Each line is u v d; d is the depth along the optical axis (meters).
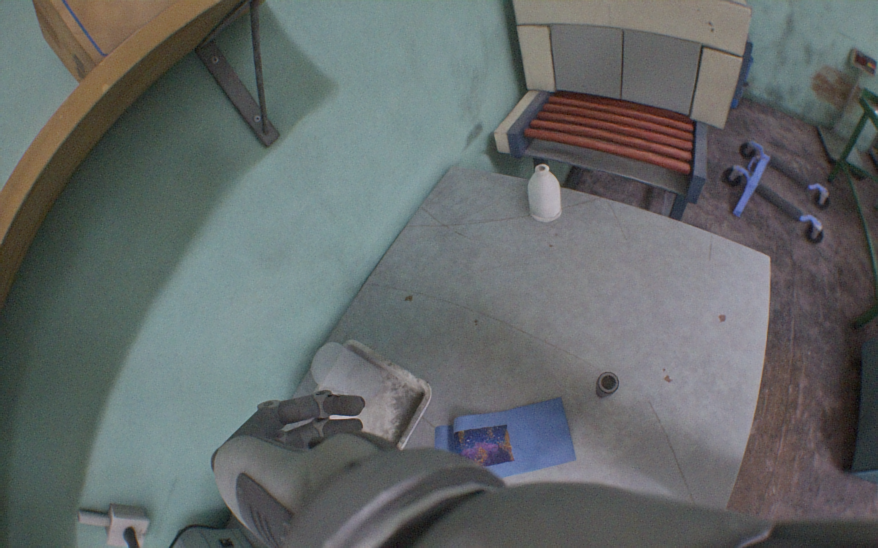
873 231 0.984
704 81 0.549
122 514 0.242
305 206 0.477
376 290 0.634
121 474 0.264
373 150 0.555
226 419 0.447
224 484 0.090
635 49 0.585
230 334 0.424
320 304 0.580
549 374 0.474
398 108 0.560
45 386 0.158
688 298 0.466
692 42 0.482
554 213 0.595
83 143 0.109
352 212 0.572
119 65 0.075
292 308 0.524
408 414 0.493
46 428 0.154
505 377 0.489
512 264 0.583
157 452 0.326
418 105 0.601
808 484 0.695
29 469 0.116
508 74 0.839
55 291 0.167
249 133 0.344
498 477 0.074
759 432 0.886
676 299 0.472
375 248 0.662
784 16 0.988
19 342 0.123
